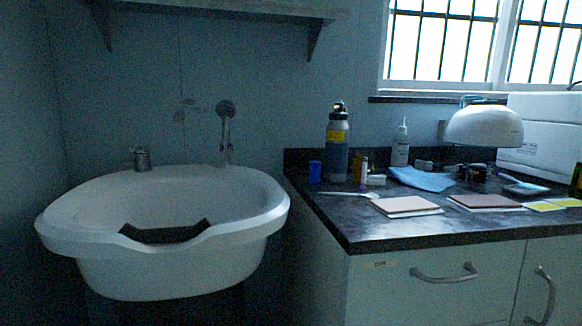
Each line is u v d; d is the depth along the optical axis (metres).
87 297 1.106
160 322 0.722
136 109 1.003
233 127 1.084
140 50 0.968
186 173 0.961
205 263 0.623
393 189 0.902
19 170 0.759
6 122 0.718
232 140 1.093
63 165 0.972
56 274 0.915
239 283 0.764
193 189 0.946
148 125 1.022
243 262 0.671
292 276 1.060
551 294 0.684
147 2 0.772
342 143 0.921
